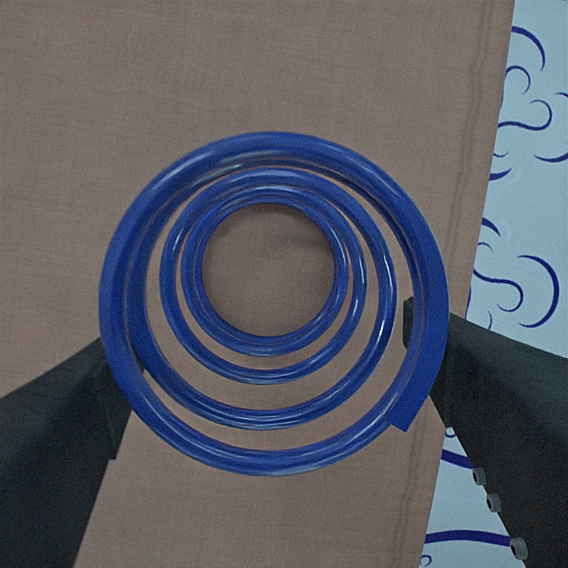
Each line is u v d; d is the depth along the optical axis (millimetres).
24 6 168
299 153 76
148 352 93
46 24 170
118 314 77
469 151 185
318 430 188
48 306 177
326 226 171
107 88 173
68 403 69
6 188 172
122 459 183
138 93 174
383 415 83
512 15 183
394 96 181
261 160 84
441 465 194
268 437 187
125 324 79
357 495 191
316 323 170
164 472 184
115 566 185
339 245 171
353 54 179
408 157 183
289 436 187
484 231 189
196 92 176
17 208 173
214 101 176
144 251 88
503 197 188
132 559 186
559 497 52
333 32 178
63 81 171
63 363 81
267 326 183
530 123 187
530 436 58
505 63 184
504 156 187
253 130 178
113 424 82
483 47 183
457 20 181
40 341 177
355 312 139
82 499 69
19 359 177
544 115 188
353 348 187
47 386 72
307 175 113
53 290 176
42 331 177
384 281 109
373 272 185
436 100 183
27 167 173
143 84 174
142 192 76
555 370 66
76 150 174
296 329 184
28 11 169
